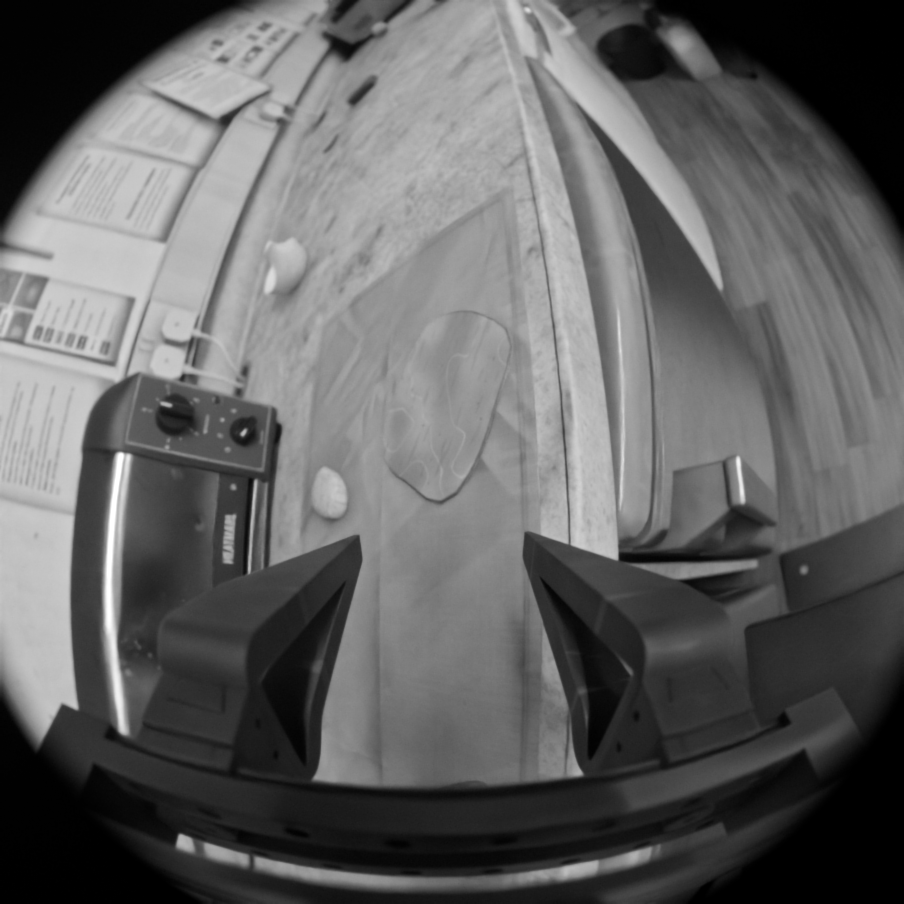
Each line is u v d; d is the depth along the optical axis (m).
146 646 0.317
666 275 0.370
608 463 0.226
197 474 0.390
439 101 0.395
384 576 0.293
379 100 0.557
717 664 0.067
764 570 0.811
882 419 0.633
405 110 0.459
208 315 0.664
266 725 0.070
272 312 0.615
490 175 0.294
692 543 0.288
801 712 0.053
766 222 0.876
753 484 0.290
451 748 0.221
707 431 0.380
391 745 0.257
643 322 0.276
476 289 0.279
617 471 0.249
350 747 0.289
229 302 0.695
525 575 0.213
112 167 0.528
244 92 0.688
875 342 0.649
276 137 0.803
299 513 0.406
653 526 0.277
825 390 0.754
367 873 0.059
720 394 0.442
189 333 0.572
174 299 0.586
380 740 0.266
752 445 0.574
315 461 0.397
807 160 0.748
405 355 0.322
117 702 0.279
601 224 0.283
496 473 0.239
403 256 0.359
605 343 0.266
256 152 0.718
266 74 0.803
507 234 0.267
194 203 0.618
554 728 0.181
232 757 0.053
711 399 0.406
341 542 0.131
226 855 0.451
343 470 0.356
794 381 0.818
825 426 0.748
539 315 0.237
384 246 0.390
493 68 0.332
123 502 0.332
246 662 0.066
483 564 0.233
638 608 0.077
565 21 0.719
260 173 0.766
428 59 0.469
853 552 0.644
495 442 0.243
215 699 0.062
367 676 0.288
